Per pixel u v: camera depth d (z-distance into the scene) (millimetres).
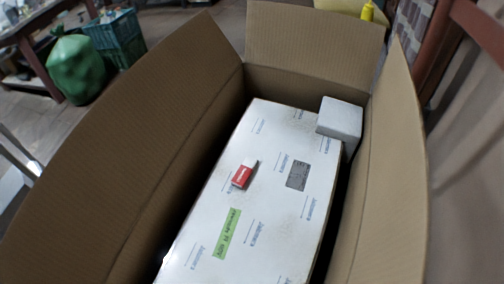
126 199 298
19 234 181
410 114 207
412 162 181
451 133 416
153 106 332
